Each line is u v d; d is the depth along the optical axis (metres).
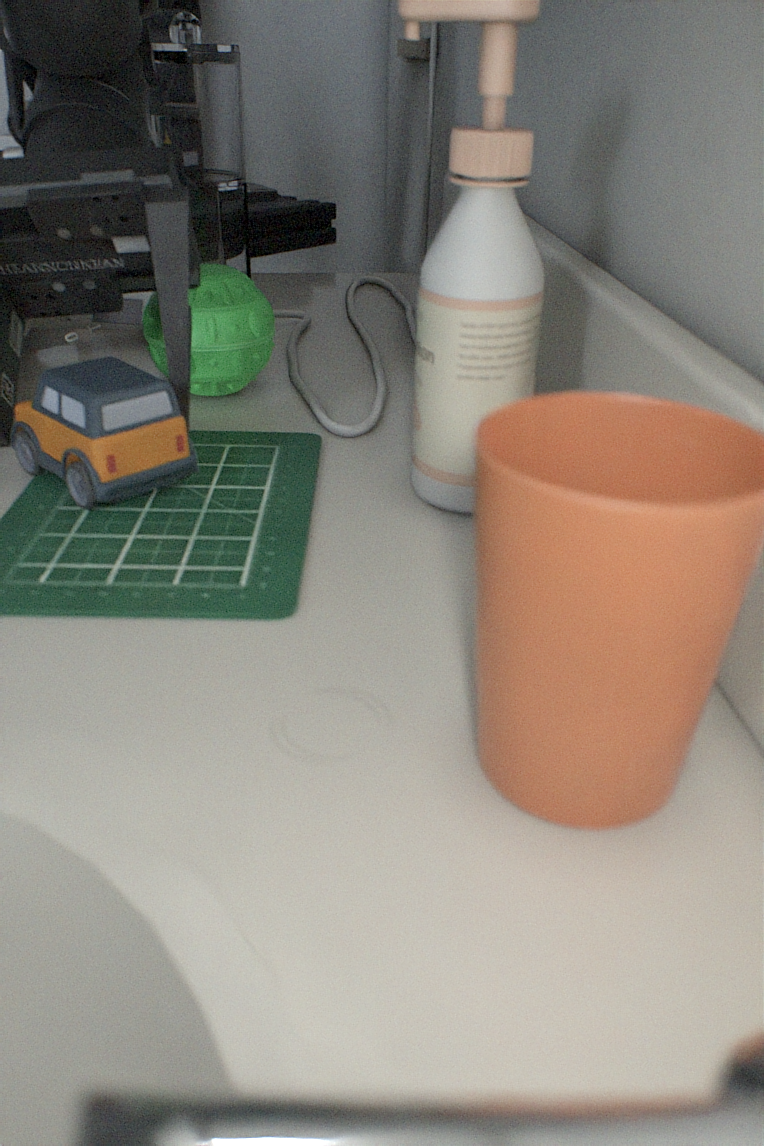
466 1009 0.200
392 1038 0.194
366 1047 0.192
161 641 0.321
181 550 0.373
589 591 0.205
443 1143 0.098
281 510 0.407
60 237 0.419
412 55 1.070
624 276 0.437
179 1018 0.216
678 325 0.359
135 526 0.390
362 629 0.330
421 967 0.209
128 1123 0.095
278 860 0.236
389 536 0.393
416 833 0.245
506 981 0.206
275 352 0.626
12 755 0.269
